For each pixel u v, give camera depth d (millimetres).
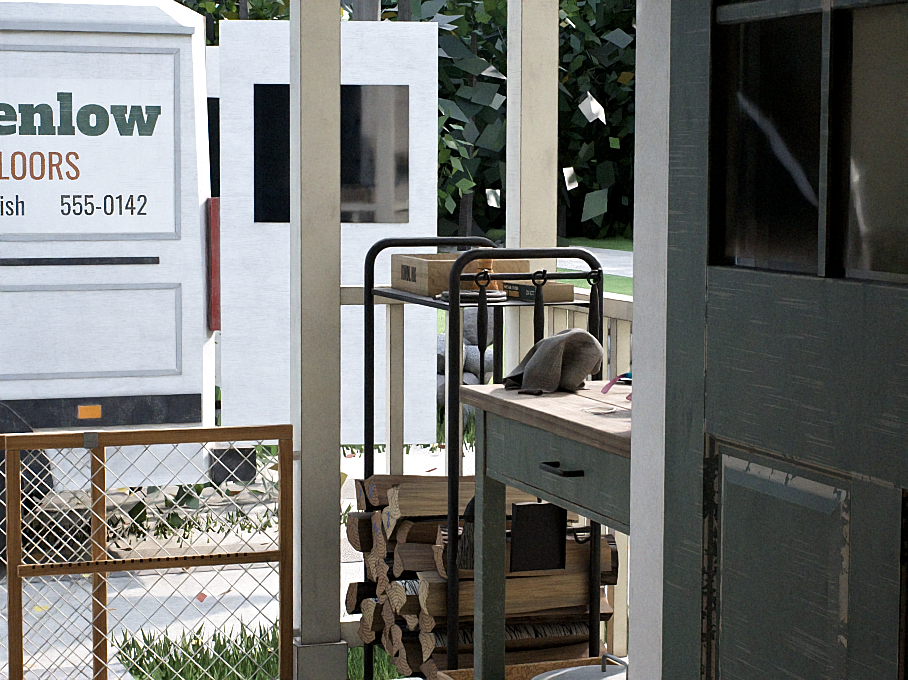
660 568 2686
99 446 4430
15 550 4388
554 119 4703
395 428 4669
